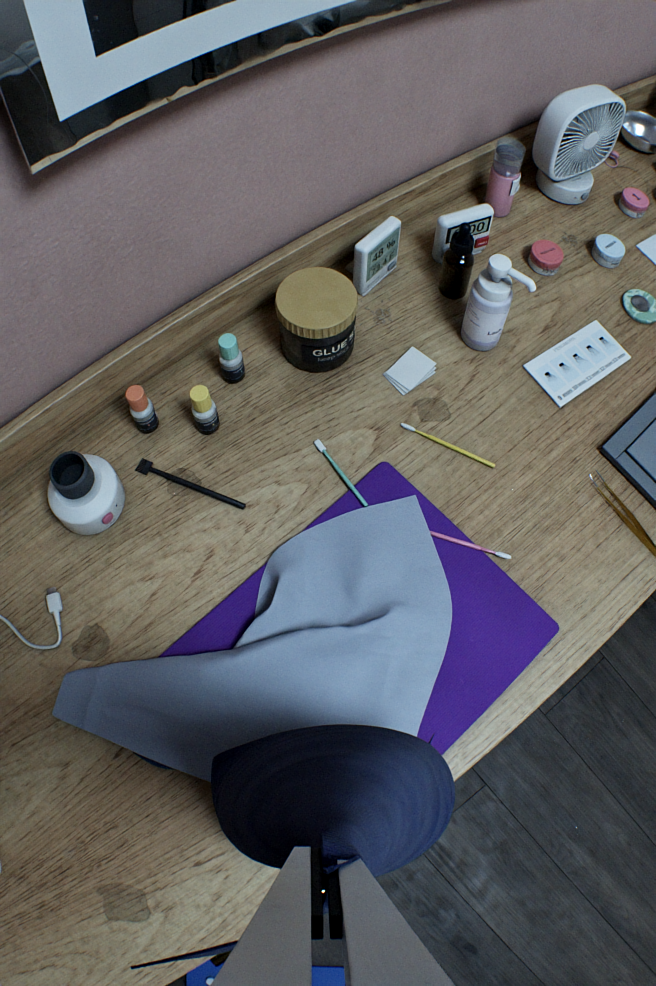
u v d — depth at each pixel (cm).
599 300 76.3
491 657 60.0
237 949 8.5
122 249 57.3
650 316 74.7
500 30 62.7
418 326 74.4
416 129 69.4
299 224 70.6
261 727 56.4
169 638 61.3
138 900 51.8
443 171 76.5
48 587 63.1
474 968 113.4
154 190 54.3
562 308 75.7
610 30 73.4
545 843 123.7
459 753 57.1
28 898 51.3
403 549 63.7
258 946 8.6
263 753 38.5
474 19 59.2
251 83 51.1
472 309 68.3
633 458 66.7
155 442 69.1
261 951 8.4
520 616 61.4
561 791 128.0
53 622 61.8
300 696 58.0
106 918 51.0
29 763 56.5
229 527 65.5
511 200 79.0
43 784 55.7
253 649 56.9
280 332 70.0
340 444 68.8
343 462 68.0
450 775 39.9
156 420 68.6
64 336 60.7
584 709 134.6
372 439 69.0
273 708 57.1
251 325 74.6
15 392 61.5
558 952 113.8
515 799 127.7
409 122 67.7
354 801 18.5
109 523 64.4
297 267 73.7
